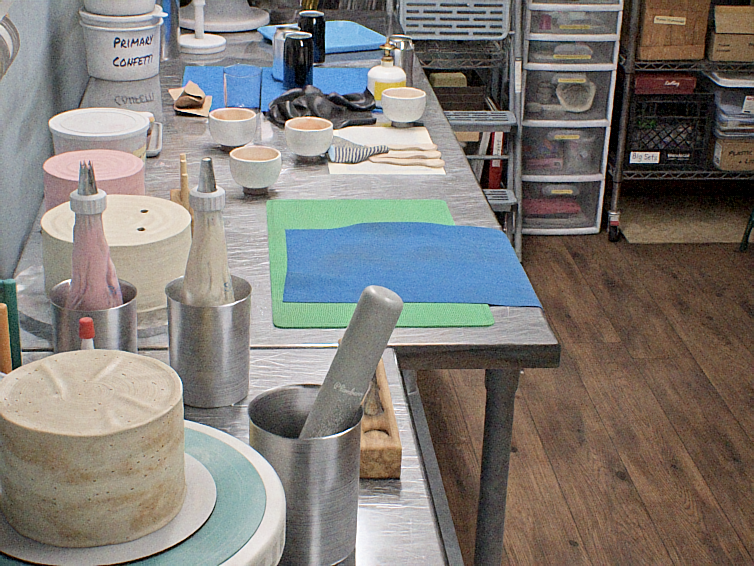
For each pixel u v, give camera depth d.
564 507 3.202
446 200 2.369
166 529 1.114
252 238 2.174
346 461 1.321
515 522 3.137
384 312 1.295
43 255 1.893
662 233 4.880
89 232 1.572
